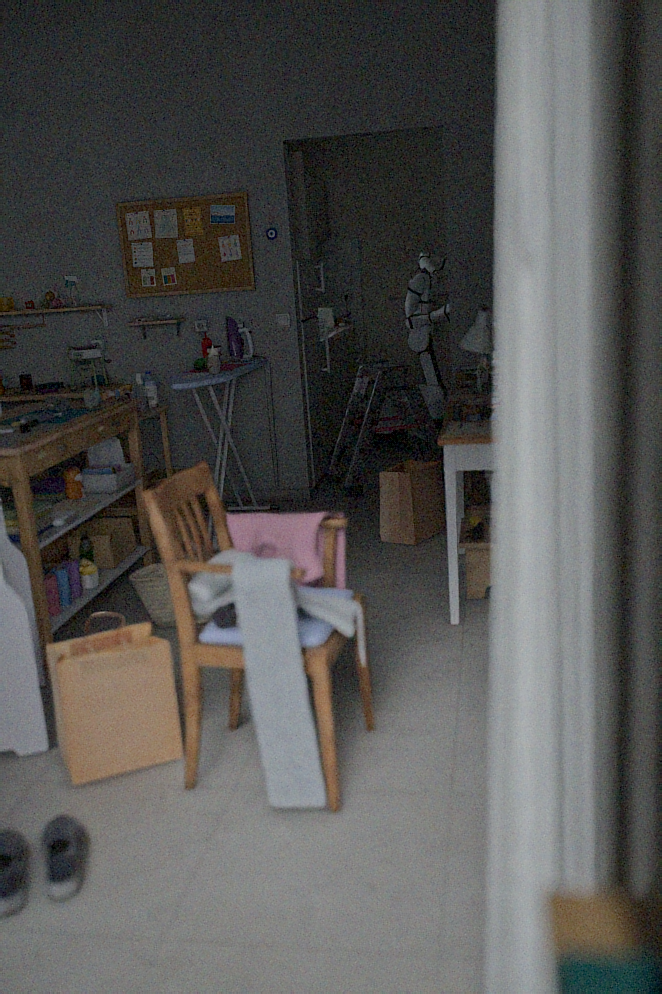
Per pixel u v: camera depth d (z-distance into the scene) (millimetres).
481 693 3023
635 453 1005
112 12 5186
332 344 6830
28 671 2783
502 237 1237
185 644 2452
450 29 4923
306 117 5155
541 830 1455
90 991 1868
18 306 5712
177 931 2022
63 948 1995
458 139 5053
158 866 2250
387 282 8272
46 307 5548
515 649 1426
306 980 1857
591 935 817
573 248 1274
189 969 1909
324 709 2356
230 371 4773
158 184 5383
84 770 2637
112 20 5197
